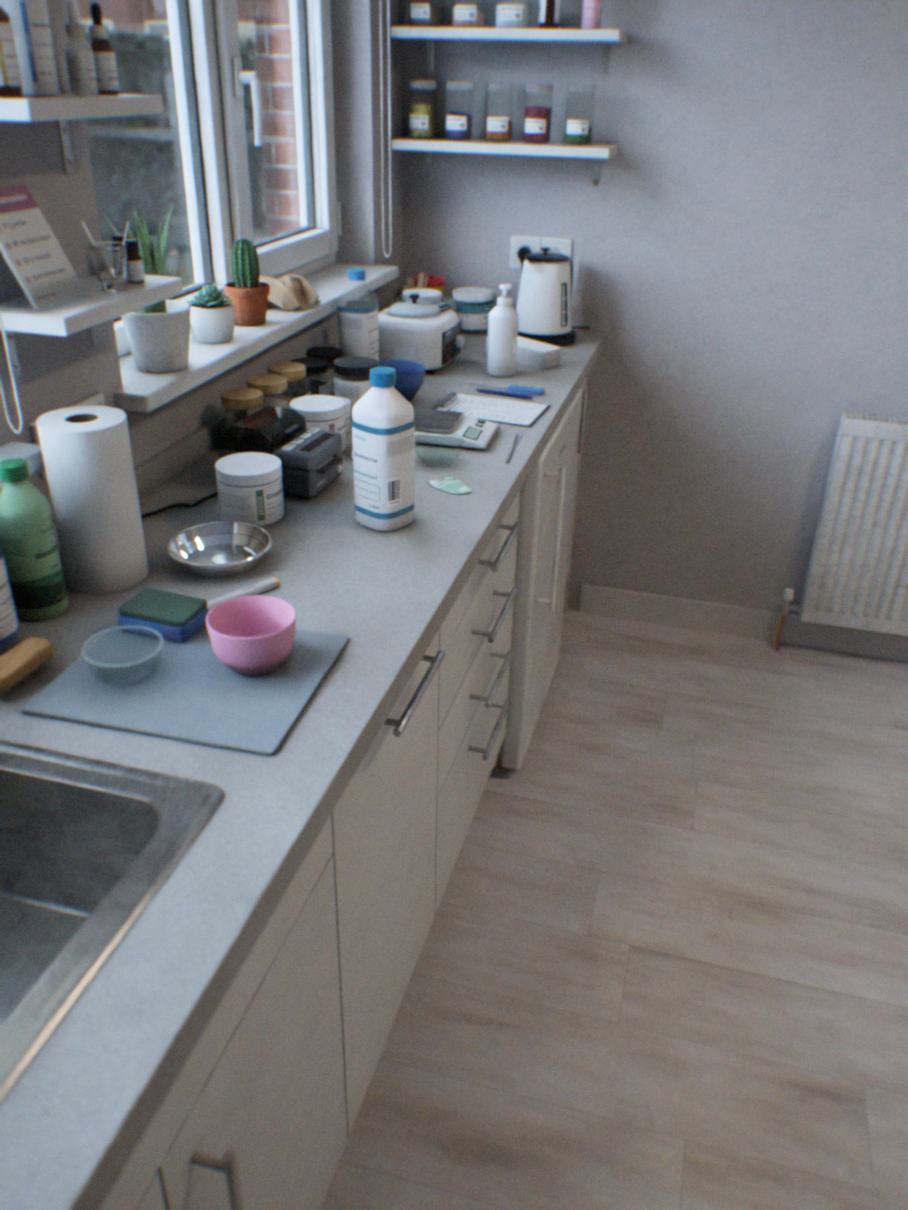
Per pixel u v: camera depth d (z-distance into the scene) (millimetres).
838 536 2732
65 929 1032
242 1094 990
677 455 2851
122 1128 667
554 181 2599
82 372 1460
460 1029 1779
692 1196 1522
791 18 2295
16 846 1041
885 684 2827
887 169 2382
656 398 2791
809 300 2564
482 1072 1703
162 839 908
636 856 2182
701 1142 1599
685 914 2034
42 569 1232
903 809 2342
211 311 1783
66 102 1147
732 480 2841
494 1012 1812
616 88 2460
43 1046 717
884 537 2704
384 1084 1679
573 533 3056
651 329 2707
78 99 1167
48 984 763
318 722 1080
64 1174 635
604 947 1953
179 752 1027
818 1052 1752
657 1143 1596
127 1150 679
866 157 2382
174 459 1715
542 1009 1820
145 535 1499
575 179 2583
